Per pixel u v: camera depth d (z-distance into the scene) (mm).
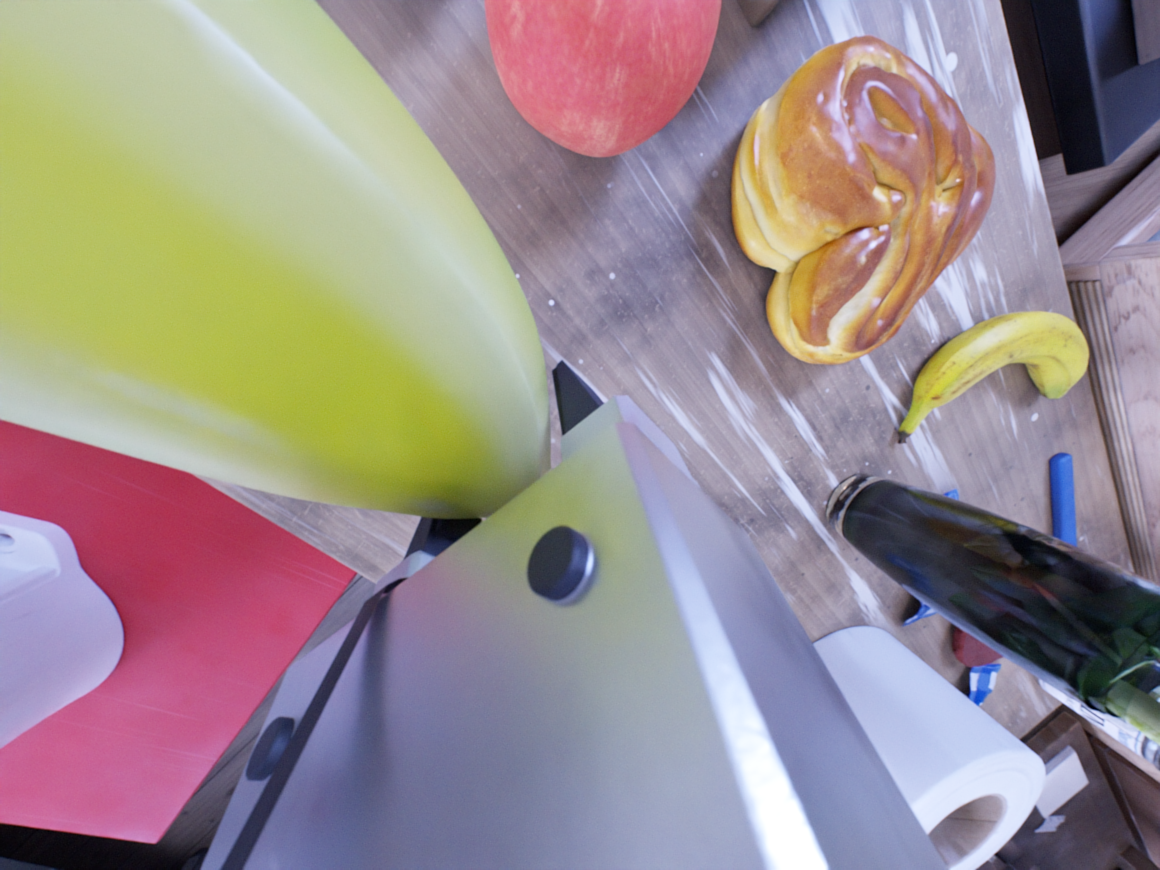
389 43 152
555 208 183
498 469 62
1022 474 323
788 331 210
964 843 272
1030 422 306
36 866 1074
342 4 146
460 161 169
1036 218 248
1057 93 244
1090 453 336
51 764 276
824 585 308
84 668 243
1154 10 214
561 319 199
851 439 268
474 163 171
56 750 274
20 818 283
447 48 157
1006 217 243
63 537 234
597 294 200
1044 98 258
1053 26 226
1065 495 330
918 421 264
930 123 162
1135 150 345
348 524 206
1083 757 906
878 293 190
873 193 167
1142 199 286
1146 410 322
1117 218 289
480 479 60
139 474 235
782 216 176
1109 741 900
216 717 295
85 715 271
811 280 186
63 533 234
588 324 203
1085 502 356
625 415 53
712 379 230
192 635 272
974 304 258
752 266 214
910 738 249
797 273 193
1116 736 378
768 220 180
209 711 292
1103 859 1191
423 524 82
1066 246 303
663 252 201
